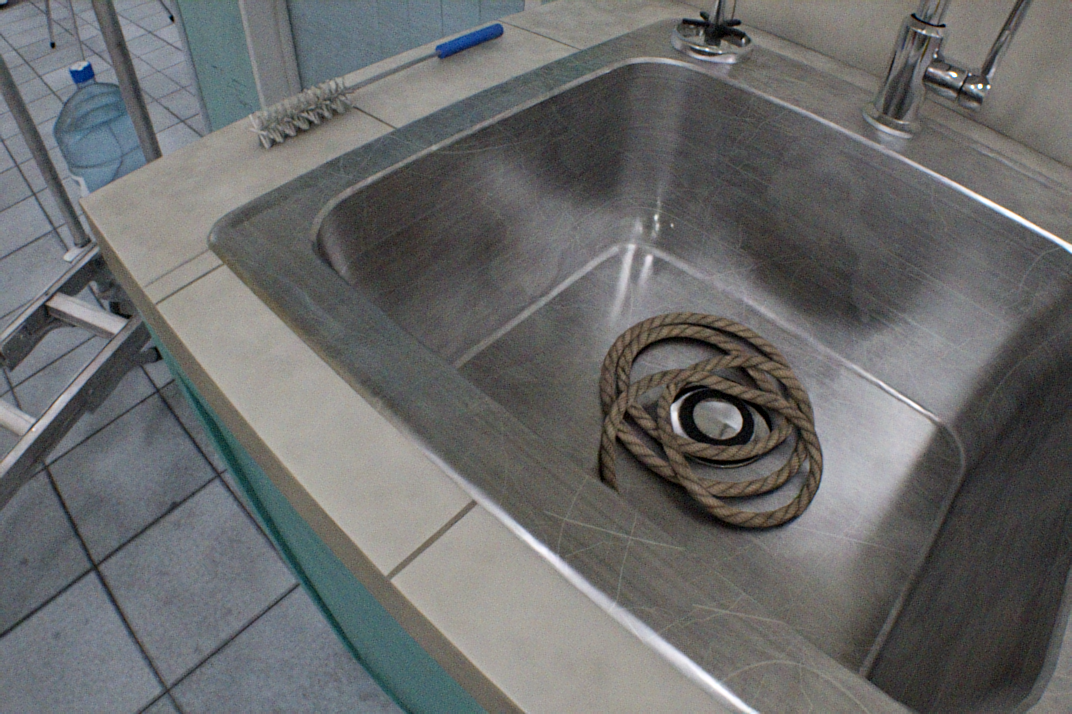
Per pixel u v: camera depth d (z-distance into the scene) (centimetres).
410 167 40.2
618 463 48.0
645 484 46.8
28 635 93.4
